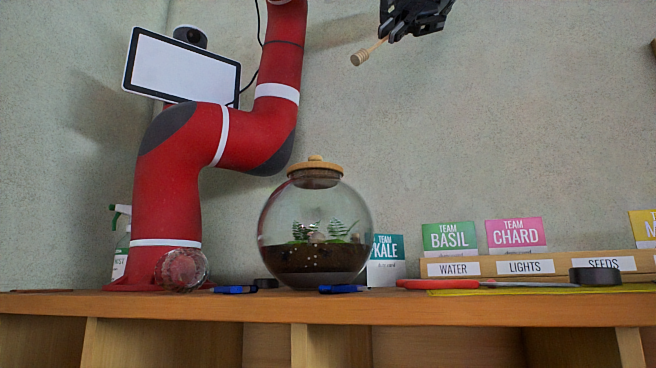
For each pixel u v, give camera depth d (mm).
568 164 681
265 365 732
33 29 739
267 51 795
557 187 676
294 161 870
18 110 698
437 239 586
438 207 736
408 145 791
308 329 359
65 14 814
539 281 501
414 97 818
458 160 749
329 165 550
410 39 862
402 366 653
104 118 897
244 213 874
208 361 640
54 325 651
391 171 787
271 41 792
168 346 549
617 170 652
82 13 859
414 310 313
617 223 630
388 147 805
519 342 607
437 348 644
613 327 280
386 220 762
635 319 263
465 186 730
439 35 840
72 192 795
